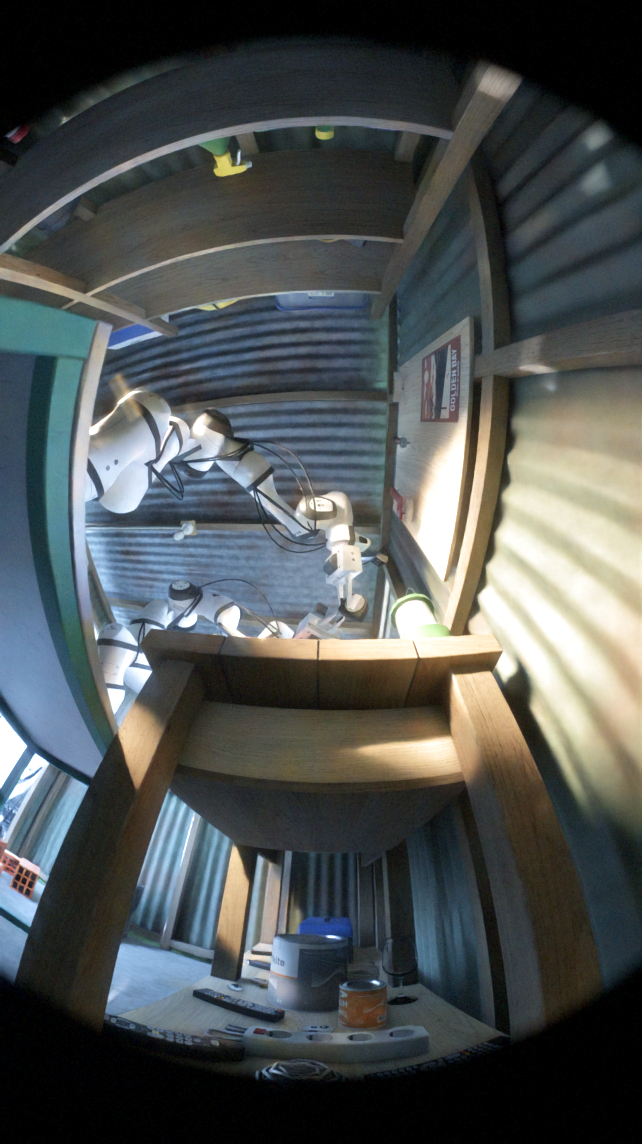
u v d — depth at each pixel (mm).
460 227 371
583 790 198
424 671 401
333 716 410
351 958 396
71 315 81
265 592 1950
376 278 677
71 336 90
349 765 332
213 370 1342
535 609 381
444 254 479
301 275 683
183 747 336
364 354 1251
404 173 282
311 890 905
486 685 354
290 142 241
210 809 379
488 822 202
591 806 172
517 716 384
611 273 112
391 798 303
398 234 389
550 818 162
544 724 319
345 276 680
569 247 146
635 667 173
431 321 713
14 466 139
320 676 409
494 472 468
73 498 153
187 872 908
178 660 413
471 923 247
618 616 216
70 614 182
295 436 1490
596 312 163
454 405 536
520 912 89
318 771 325
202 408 1377
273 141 231
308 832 420
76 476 148
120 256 390
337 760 340
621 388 176
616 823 117
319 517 804
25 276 228
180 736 333
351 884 934
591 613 256
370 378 1304
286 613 2025
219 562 1899
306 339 1244
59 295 412
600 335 149
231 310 1184
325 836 438
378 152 246
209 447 732
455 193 297
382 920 694
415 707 415
